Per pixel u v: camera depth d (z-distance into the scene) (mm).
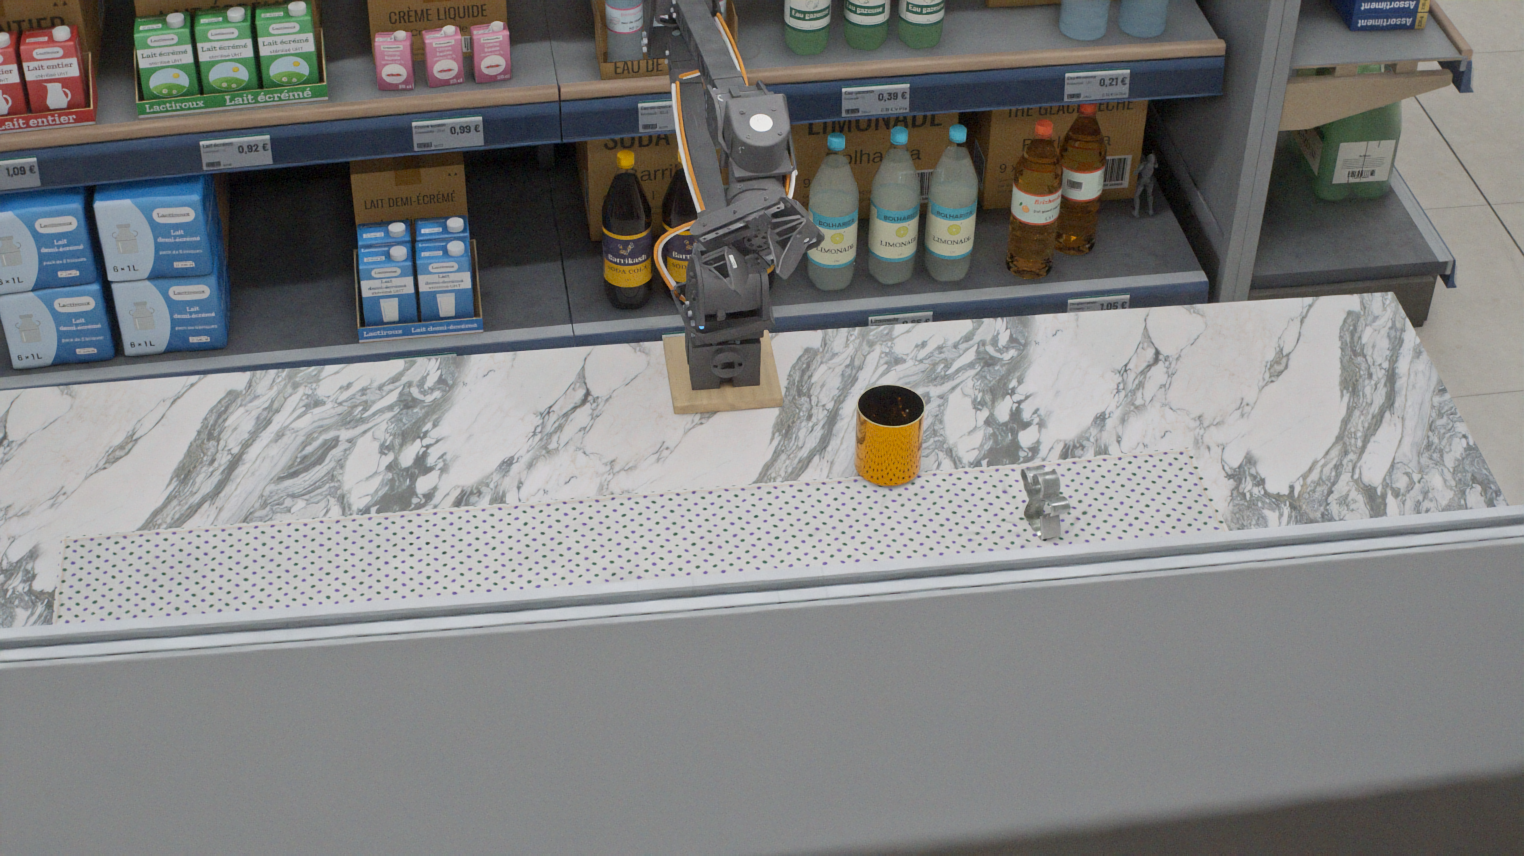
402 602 1358
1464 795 1570
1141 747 1484
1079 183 4196
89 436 2738
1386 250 4340
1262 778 1524
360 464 2705
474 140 3903
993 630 1391
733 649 1373
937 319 4207
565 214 4395
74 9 3793
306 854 1452
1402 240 4366
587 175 4253
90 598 2527
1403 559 1398
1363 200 4467
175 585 2545
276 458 2711
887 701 1422
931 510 2652
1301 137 4499
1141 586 1383
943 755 1463
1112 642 1413
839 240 4128
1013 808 1509
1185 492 2679
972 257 4301
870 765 1461
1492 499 2674
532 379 2827
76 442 2730
